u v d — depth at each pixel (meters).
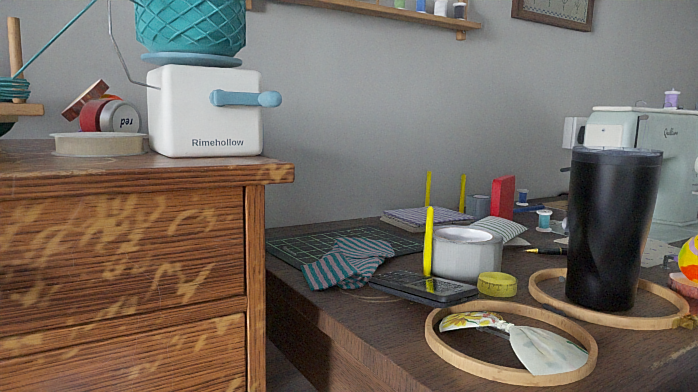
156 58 0.418
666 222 0.946
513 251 0.733
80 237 0.348
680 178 0.920
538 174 1.262
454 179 1.100
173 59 0.417
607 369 0.389
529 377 0.360
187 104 0.417
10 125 0.546
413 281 0.529
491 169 1.162
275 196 0.868
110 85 0.698
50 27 0.647
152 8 0.405
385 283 0.536
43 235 0.335
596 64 1.325
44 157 0.402
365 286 0.567
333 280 0.558
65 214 0.340
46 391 0.351
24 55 0.637
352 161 0.944
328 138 0.907
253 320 0.434
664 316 0.471
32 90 0.648
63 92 0.668
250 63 0.805
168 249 0.383
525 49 1.160
